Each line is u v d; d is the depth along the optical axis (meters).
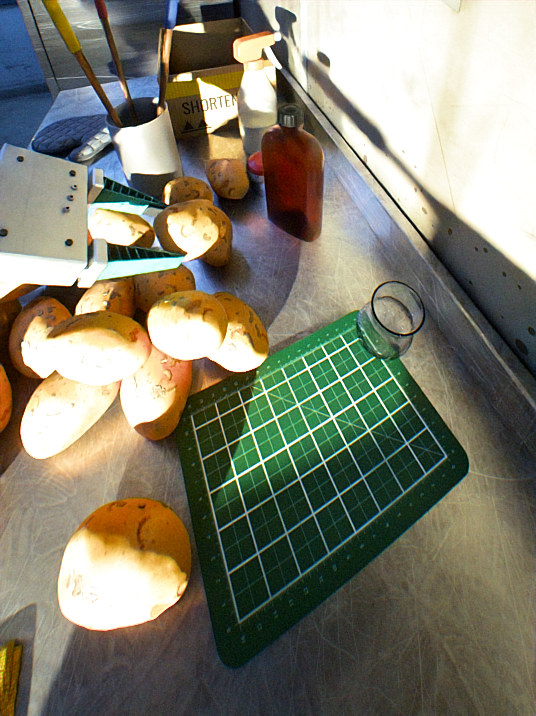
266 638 0.183
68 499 0.246
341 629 0.187
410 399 0.307
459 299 0.334
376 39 0.447
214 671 0.173
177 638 0.185
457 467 0.258
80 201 0.302
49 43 1.232
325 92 0.660
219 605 0.197
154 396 0.277
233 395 0.318
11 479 0.255
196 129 0.737
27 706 0.157
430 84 0.358
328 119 0.669
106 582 0.175
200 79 0.689
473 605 0.192
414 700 0.161
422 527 0.229
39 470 0.262
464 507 0.237
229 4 1.393
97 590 0.173
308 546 0.222
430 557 0.215
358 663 0.174
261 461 0.270
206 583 0.206
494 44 0.269
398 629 0.186
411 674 0.169
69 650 0.178
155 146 0.543
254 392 0.320
